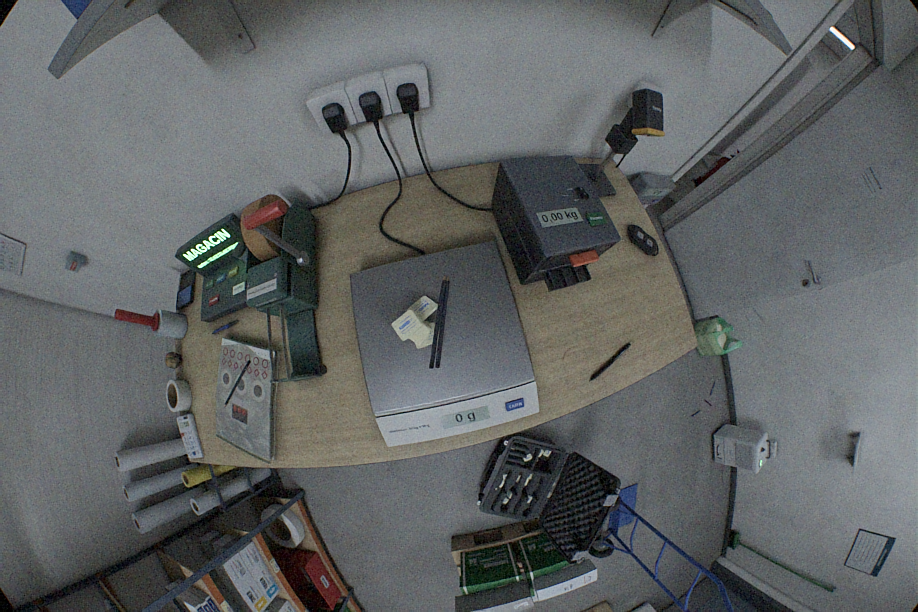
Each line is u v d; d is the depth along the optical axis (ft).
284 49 0.545
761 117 1.717
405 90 0.935
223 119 0.701
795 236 1.621
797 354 2.068
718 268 3.632
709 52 0.581
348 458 1.324
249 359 1.352
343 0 0.432
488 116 1.415
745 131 2.283
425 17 0.634
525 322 1.573
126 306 1.381
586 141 1.784
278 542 2.627
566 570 2.137
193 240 1.147
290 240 1.294
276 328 1.512
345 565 3.072
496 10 0.634
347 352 1.495
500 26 0.733
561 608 2.762
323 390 1.427
